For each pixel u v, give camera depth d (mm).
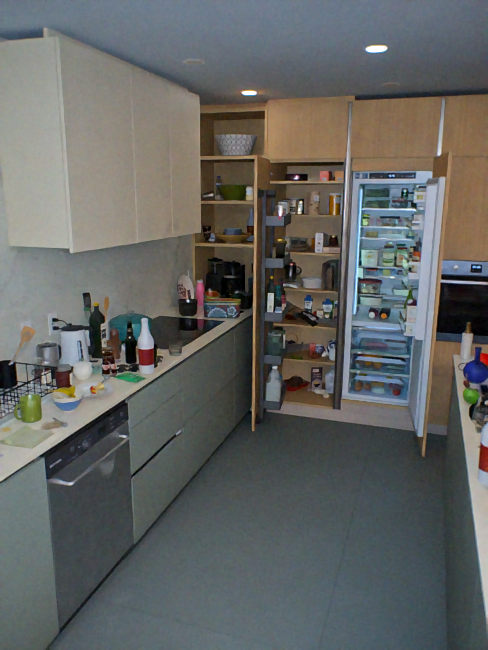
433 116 3747
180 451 3205
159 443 2930
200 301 4480
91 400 2439
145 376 2762
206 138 4710
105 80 2655
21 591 1956
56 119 2395
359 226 4247
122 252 3611
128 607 2474
